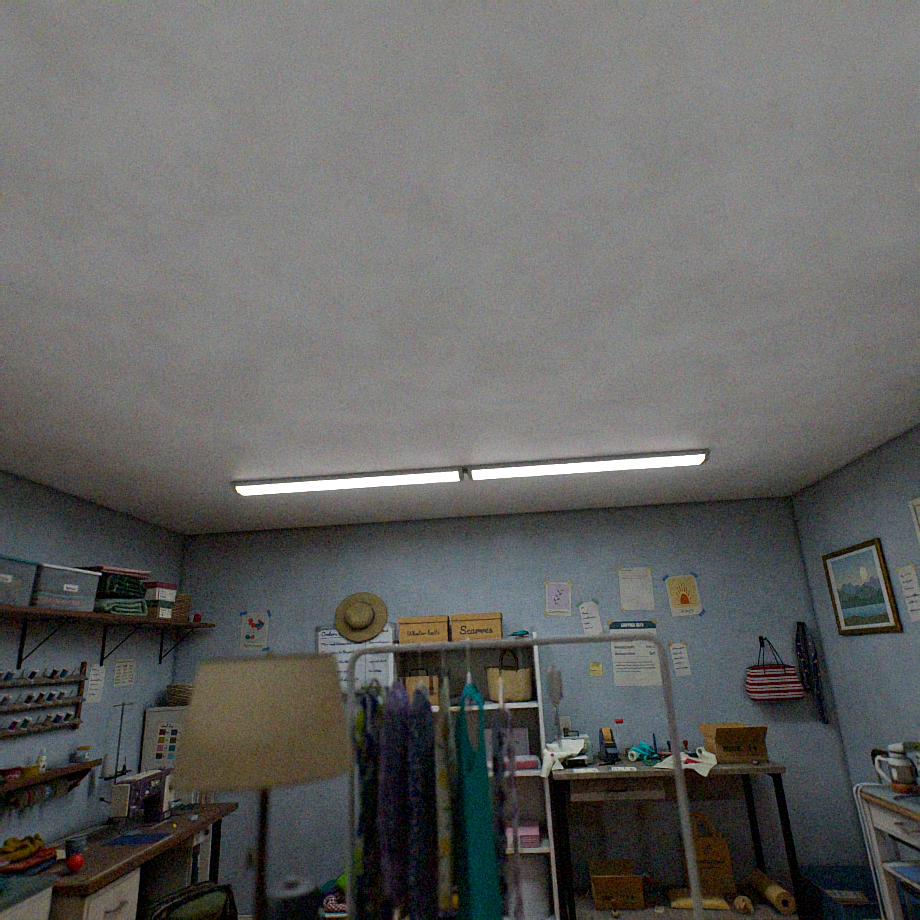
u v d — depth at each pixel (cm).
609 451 318.9
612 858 386.6
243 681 130.1
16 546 306.7
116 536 384.3
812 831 382.9
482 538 446.5
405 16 98.8
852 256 166.6
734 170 134.1
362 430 272.3
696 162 131.3
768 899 339.7
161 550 432.7
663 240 155.5
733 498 436.6
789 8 101.1
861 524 355.2
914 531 310.8
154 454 289.2
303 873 397.2
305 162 125.8
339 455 303.6
